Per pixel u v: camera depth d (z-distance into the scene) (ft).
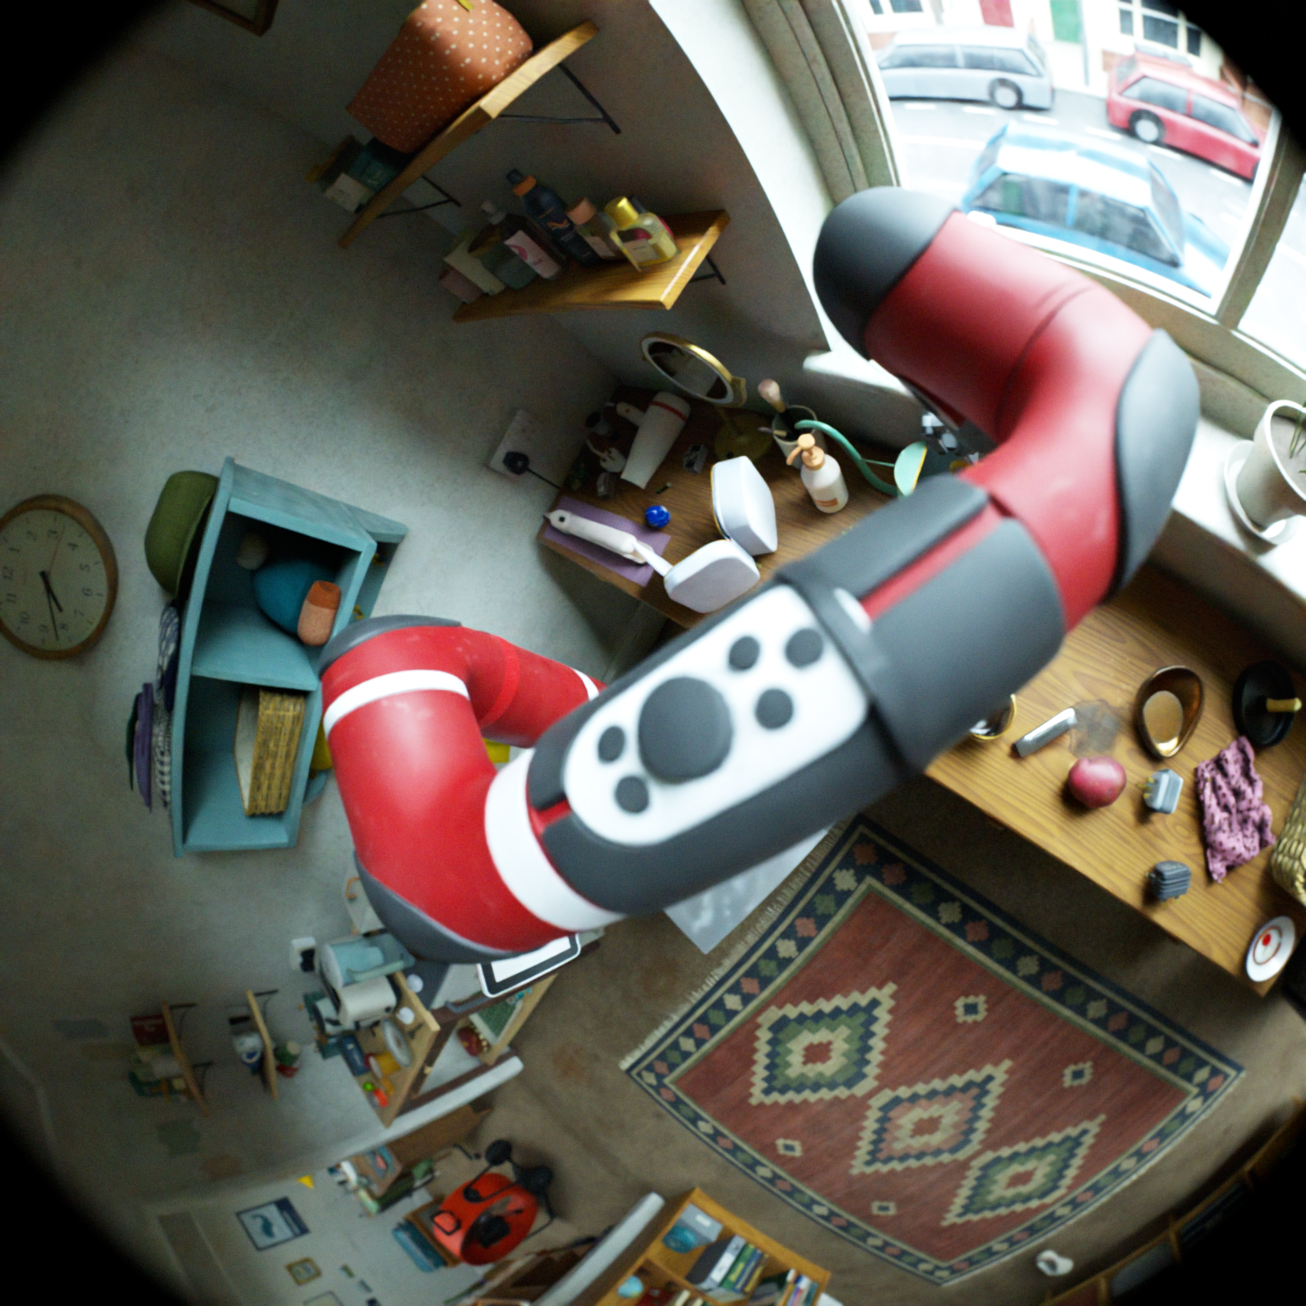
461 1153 6.402
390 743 0.742
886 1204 2.595
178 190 0.761
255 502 1.452
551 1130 5.308
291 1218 3.712
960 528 0.350
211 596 1.973
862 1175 2.933
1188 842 1.107
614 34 0.574
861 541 0.406
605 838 0.472
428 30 0.389
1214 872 0.947
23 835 1.037
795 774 0.397
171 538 1.330
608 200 1.410
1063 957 2.731
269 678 1.807
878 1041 3.478
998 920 3.213
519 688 1.300
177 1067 1.798
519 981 1.420
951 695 0.351
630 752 0.461
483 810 0.595
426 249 1.968
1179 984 1.855
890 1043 3.405
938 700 0.354
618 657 5.439
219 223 1.049
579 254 1.483
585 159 1.182
